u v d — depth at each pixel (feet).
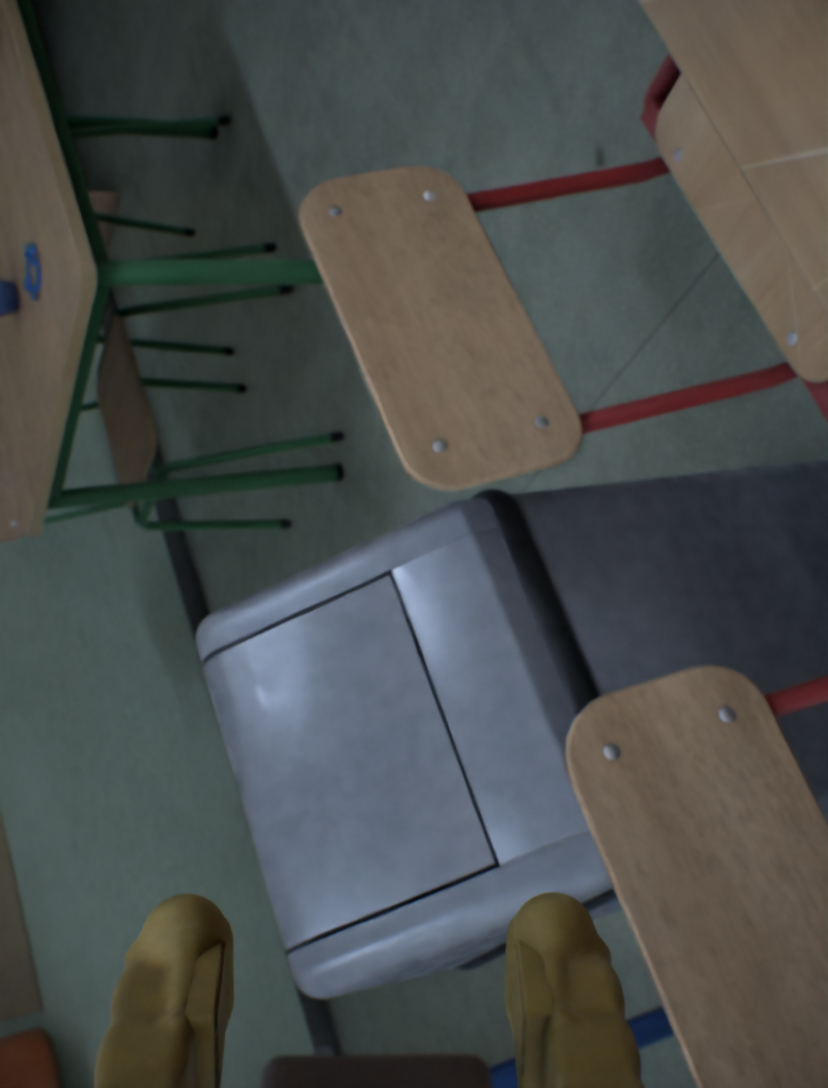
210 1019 0.746
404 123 7.383
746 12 2.218
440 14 6.871
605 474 6.093
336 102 8.135
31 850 10.198
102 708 11.064
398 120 7.442
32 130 6.220
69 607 11.429
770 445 5.081
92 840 10.439
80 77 13.475
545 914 0.841
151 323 12.375
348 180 3.418
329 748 3.190
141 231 12.264
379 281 3.251
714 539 3.601
